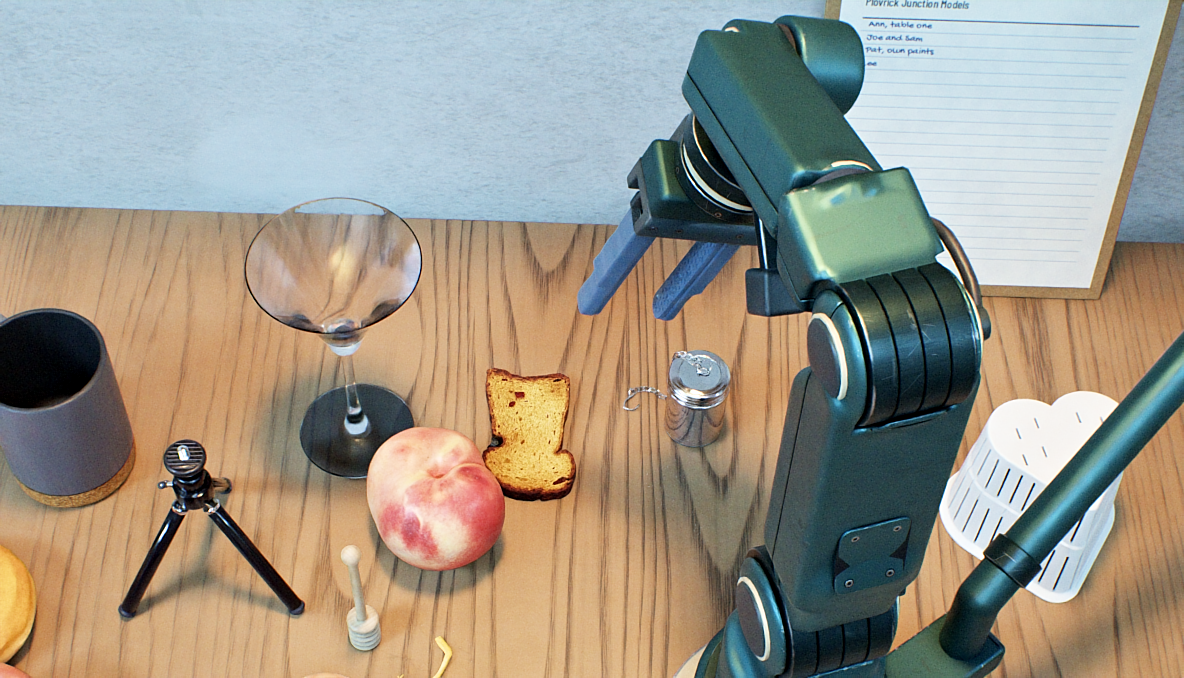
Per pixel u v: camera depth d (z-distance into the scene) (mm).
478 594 1170
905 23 1167
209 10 1209
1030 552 997
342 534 1194
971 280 752
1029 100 1204
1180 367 987
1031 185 1250
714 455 1235
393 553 1186
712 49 828
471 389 1263
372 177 1341
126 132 1308
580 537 1196
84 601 1162
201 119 1295
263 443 1234
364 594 1169
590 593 1172
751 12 1197
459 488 1123
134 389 1257
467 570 1180
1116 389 1273
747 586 920
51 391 1218
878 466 775
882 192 752
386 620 1158
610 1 1192
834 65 856
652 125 1287
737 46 832
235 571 1177
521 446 1225
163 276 1315
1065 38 1172
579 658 1145
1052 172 1242
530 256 1332
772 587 904
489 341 1287
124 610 1148
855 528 813
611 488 1218
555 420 1238
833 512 796
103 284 1310
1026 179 1246
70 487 1177
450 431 1161
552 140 1303
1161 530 1207
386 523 1133
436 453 1144
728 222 949
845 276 731
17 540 1187
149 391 1257
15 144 1322
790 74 824
